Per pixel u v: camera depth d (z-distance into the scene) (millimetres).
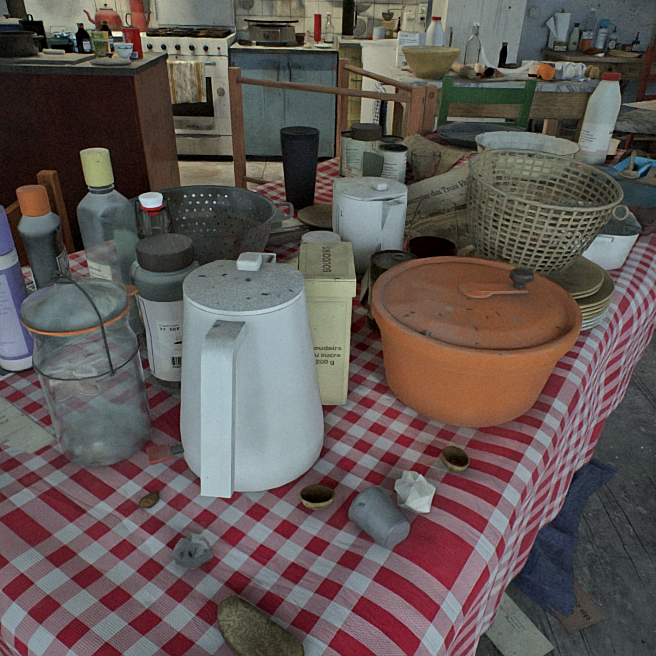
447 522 546
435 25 2977
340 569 504
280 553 526
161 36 4018
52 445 638
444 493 578
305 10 4375
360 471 616
